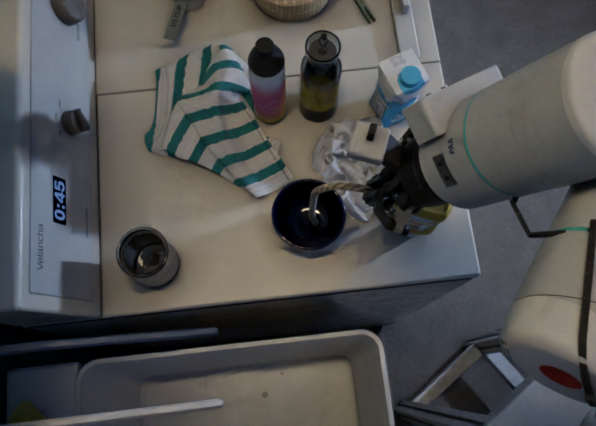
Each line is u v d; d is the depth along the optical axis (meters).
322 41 0.835
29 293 0.806
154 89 1.048
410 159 0.605
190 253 0.970
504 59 2.090
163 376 1.274
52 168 0.894
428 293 1.125
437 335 1.842
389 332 1.844
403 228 0.659
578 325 0.403
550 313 0.415
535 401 0.968
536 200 1.957
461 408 1.787
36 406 0.964
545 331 0.410
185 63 1.044
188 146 0.996
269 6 1.036
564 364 0.413
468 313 1.860
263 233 0.979
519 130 0.447
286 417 1.256
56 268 0.862
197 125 0.992
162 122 1.026
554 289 0.424
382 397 0.996
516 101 0.449
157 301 0.949
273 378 1.276
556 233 0.458
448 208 0.841
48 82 0.923
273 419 1.255
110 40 1.069
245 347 0.991
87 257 0.934
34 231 0.834
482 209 1.948
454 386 1.803
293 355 1.200
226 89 0.991
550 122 0.420
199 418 1.254
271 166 0.999
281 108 0.986
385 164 0.622
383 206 0.700
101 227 0.980
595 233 0.428
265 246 0.973
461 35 2.114
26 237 0.820
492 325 1.851
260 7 1.069
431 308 1.864
